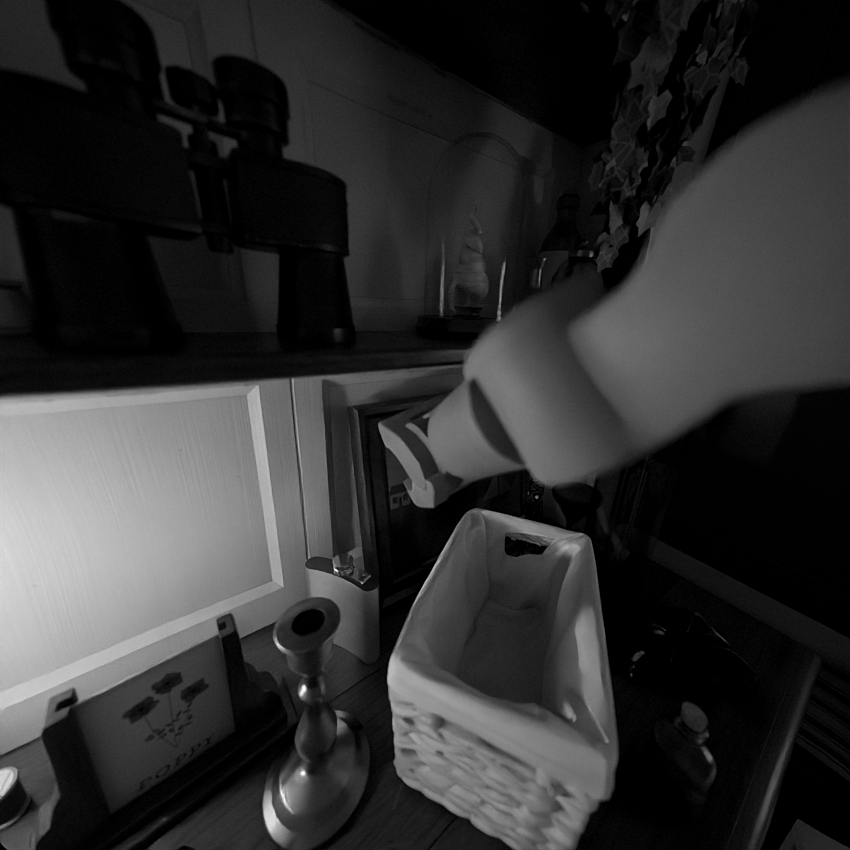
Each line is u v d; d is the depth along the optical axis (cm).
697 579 122.8
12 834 27.3
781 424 76.7
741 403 81.3
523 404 13.2
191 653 27.6
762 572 82.8
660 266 9.5
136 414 30.4
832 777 76.9
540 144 46.7
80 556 31.2
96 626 33.5
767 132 8.0
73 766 24.0
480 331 33.9
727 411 83.6
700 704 37.7
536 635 41.7
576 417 12.2
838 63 65.3
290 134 30.5
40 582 30.3
